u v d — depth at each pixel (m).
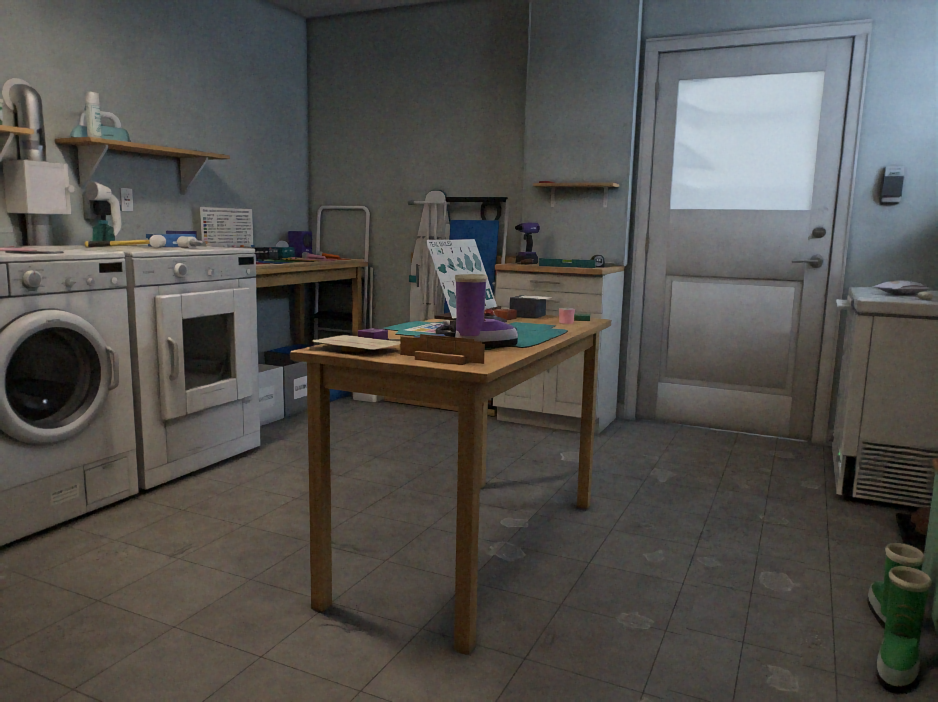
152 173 3.799
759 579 2.327
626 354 4.199
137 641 1.915
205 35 4.036
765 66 3.673
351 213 4.866
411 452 3.549
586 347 2.686
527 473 3.281
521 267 3.869
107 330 2.698
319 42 4.778
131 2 3.592
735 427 3.997
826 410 3.774
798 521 2.800
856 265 3.629
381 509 2.833
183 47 3.906
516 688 1.752
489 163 4.390
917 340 2.811
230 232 4.270
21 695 1.689
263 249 4.317
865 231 3.590
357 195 4.825
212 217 4.133
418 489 3.055
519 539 2.587
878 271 3.591
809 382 3.801
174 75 3.869
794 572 2.379
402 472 3.260
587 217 4.102
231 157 4.299
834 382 3.750
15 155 3.144
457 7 4.331
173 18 3.829
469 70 4.357
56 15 3.252
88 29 3.398
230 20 4.193
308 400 1.986
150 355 2.887
